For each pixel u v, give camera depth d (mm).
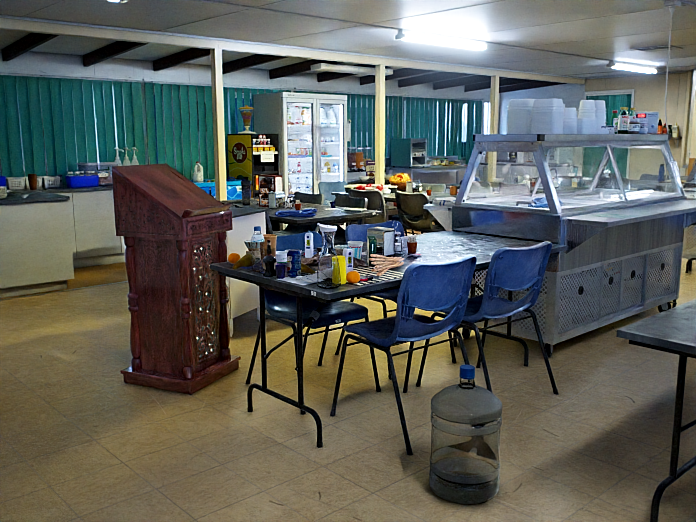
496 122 10130
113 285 6399
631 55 8429
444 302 3114
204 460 2928
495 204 4351
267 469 2847
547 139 4071
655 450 3011
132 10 5370
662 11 5463
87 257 7316
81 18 5725
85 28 5995
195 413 3427
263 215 5000
